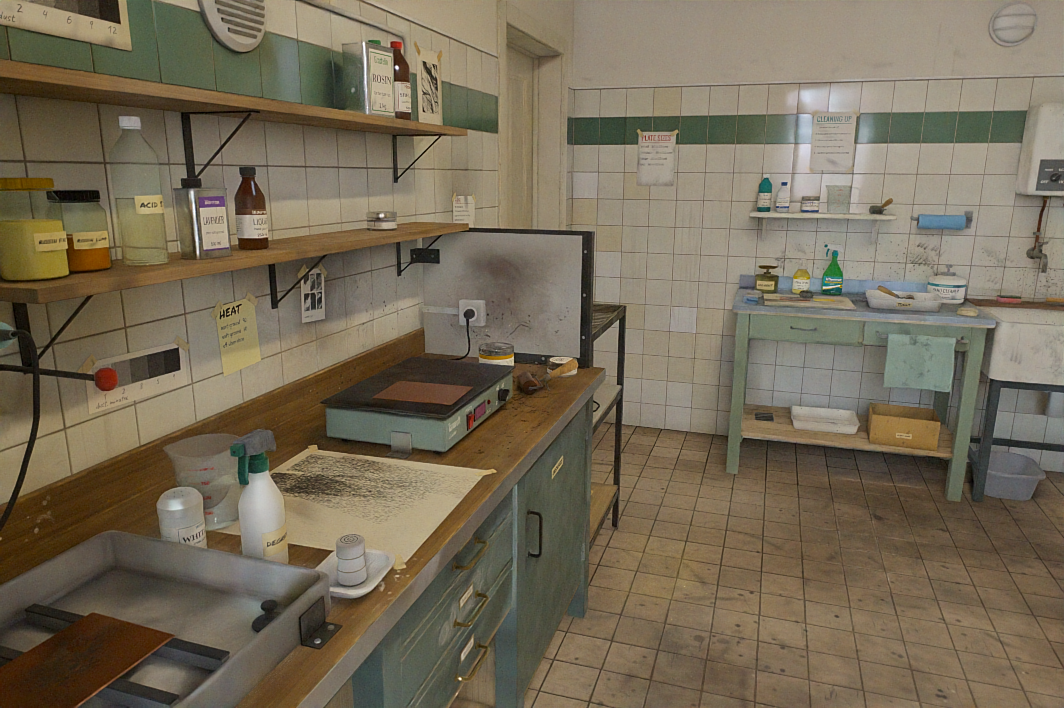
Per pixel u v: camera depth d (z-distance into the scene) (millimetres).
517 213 3996
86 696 849
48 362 1262
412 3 2386
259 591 1093
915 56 3690
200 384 1609
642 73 4114
